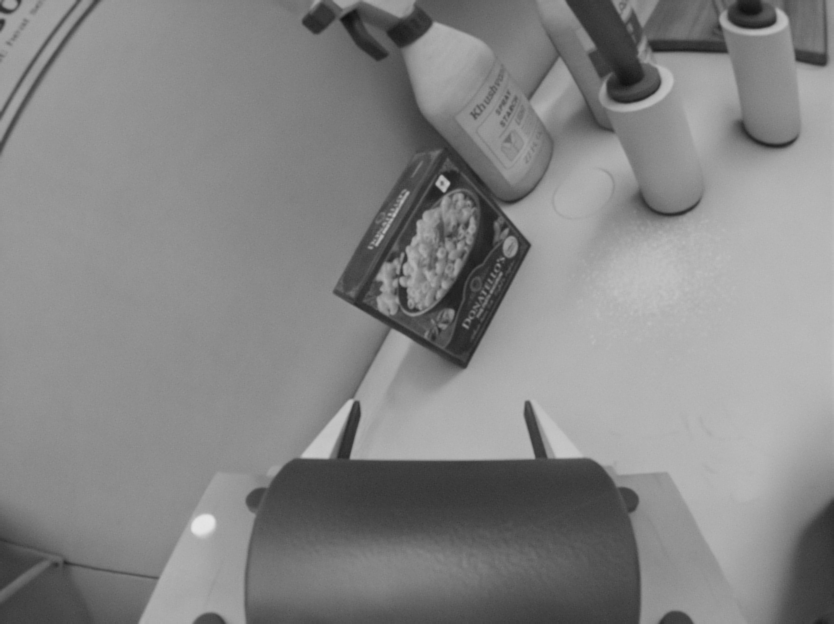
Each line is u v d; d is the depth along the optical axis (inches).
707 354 9.24
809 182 8.15
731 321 9.03
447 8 12.65
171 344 11.99
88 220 8.71
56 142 6.99
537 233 14.09
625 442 9.99
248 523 2.75
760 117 8.37
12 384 8.41
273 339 14.45
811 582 6.04
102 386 10.76
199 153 10.18
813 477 6.76
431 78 10.80
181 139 9.61
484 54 11.15
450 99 11.23
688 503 8.50
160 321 11.47
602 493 2.12
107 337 10.40
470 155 13.27
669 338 10.03
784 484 7.17
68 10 4.92
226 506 2.87
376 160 14.11
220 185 11.06
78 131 7.34
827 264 7.53
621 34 6.39
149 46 7.50
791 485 7.06
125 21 6.53
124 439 11.83
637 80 7.52
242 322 13.42
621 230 11.92
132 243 9.94
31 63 5.04
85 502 11.30
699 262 10.00
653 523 2.77
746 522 7.49
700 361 9.32
